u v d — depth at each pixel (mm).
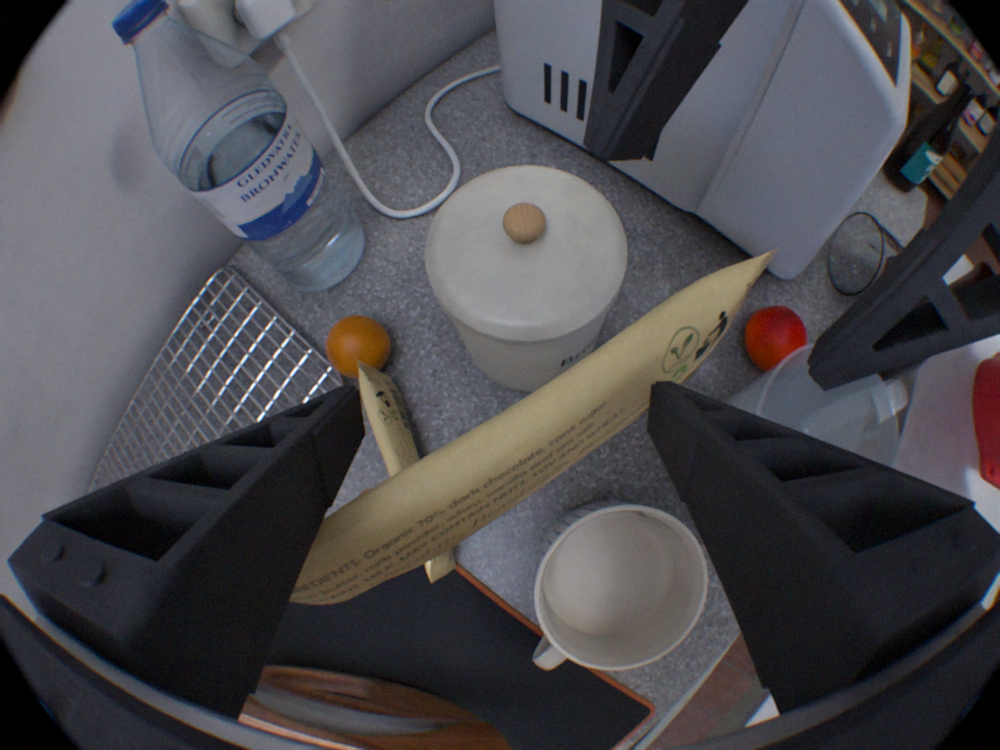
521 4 280
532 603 325
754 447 66
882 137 173
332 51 344
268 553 57
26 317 214
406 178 425
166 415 382
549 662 261
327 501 82
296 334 374
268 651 51
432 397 370
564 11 264
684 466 82
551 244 234
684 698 915
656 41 51
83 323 286
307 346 371
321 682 297
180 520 52
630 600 314
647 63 54
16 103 100
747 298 373
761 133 250
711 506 70
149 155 260
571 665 308
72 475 340
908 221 385
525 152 423
